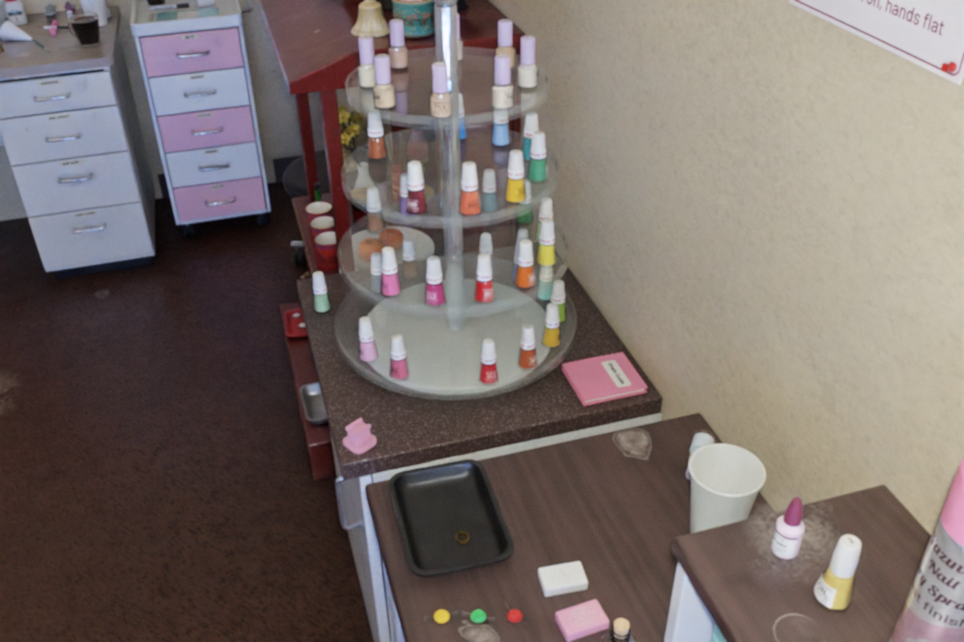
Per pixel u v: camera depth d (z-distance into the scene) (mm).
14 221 3469
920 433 875
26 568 2069
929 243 819
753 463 1096
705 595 835
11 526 2176
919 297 844
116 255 3082
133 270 3155
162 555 2100
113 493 2266
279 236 3341
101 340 2811
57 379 2651
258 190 3266
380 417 1423
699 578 845
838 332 976
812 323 1020
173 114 3037
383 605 1537
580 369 1498
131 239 3067
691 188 1242
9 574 2054
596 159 1552
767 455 1168
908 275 854
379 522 1161
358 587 2020
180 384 2626
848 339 961
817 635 790
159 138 3074
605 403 1444
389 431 1395
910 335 865
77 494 2264
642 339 1496
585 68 1528
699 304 1279
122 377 2656
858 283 928
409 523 1151
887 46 823
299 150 3672
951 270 798
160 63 2928
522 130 1918
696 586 851
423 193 1300
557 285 1539
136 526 2174
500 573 1091
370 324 1460
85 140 2843
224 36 2940
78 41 2840
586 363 1511
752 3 1022
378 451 1359
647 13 1275
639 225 1429
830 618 804
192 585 2027
